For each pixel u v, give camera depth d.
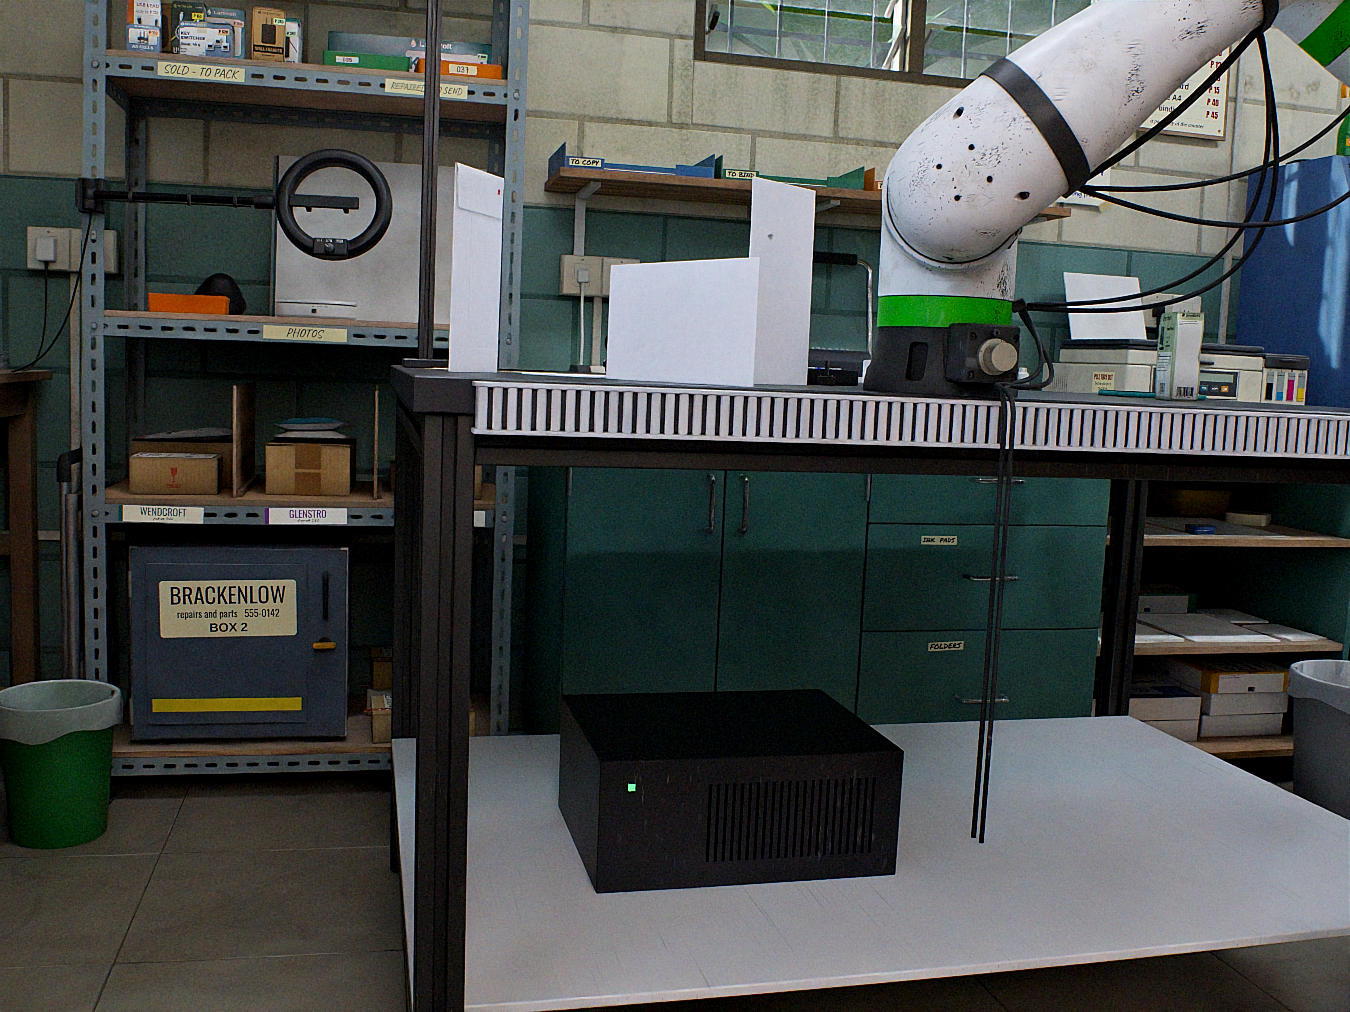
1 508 2.612
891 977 1.314
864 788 1.548
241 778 2.508
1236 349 2.724
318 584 2.398
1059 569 2.501
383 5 2.665
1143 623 2.856
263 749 2.386
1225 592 3.102
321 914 1.915
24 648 2.573
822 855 1.546
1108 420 1.201
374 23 2.664
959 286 1.205
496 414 1.061
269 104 2.584
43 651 2.666
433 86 1.670
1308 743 2.472
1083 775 2.002
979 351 1.166
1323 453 1.264
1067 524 2.493
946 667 2.471
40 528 2.634
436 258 2.709
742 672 2.375
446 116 2.657
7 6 2.498
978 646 2.481
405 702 2.060
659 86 2.818
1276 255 3.059
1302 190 2.969
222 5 2.591
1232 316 3.217
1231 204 3.168
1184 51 1.007
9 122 2.526
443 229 2.715
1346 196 1.100
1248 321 3.161
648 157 2.830
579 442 1.132
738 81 2.855
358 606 2.805
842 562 2.394
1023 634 2.501
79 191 2.170
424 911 1.139
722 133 2.862
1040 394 1.682
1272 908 1.503
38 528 2.633
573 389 1.074
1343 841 1.737
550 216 2.798
